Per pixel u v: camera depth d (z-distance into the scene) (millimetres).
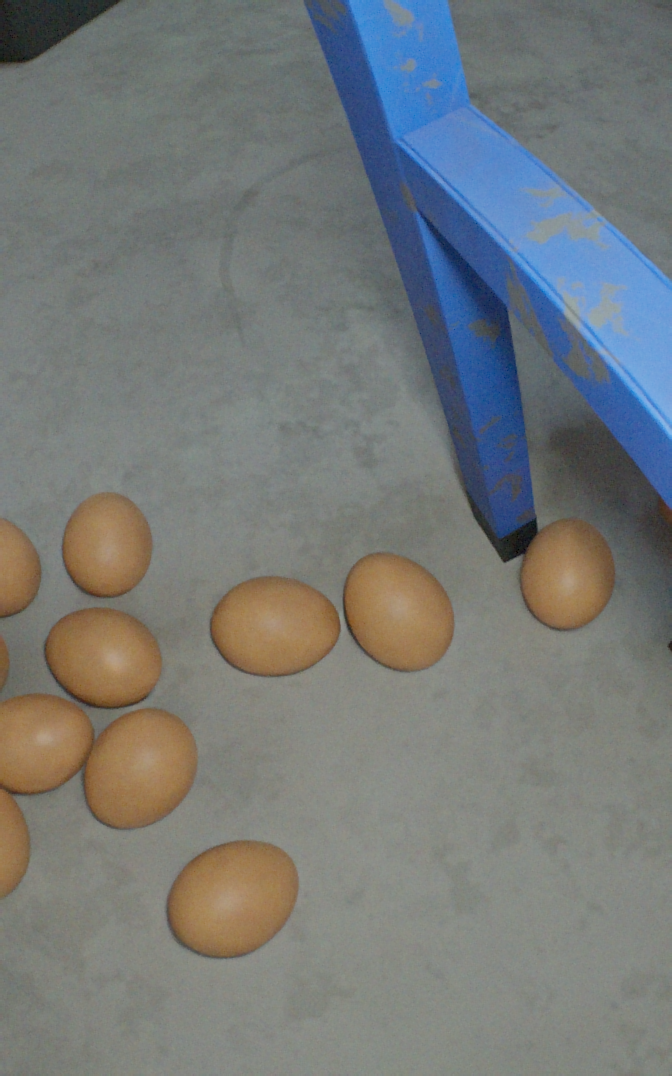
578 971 272
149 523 397
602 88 629
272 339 462
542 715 334
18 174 590
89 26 768
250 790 323
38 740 295
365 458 412
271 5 757
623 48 683
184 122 612
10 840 279
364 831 311
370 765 327
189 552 387
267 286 488
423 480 403
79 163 589
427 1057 258
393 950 283
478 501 347
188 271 501
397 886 298
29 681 353
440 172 146
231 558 384
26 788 298
